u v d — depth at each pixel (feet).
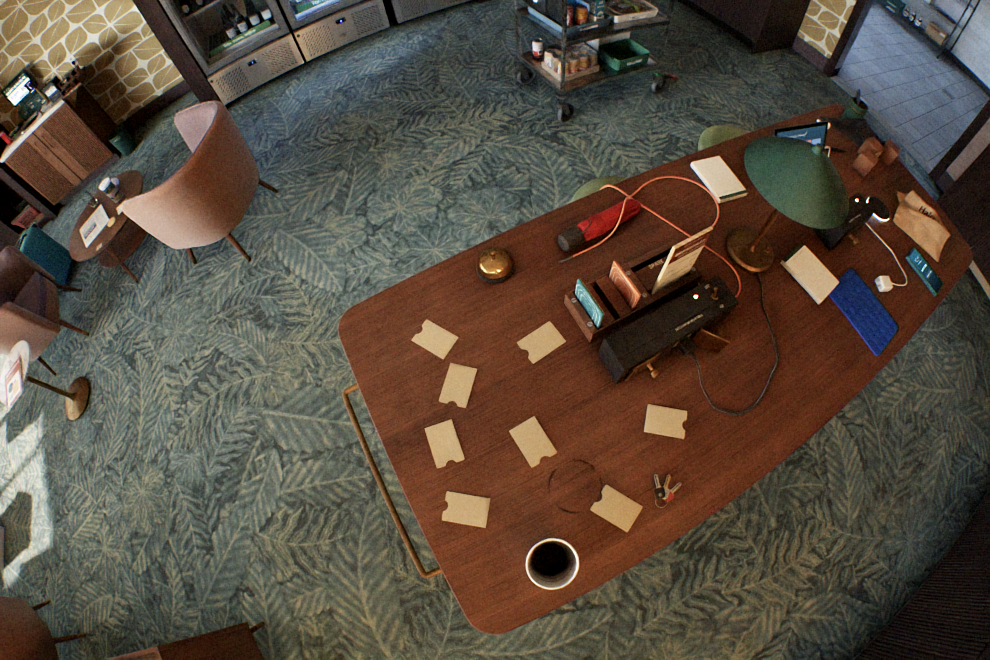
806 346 2.847
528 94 8.308
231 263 7.410
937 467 4.683
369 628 4.955
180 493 5.842
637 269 3.141
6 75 5.896
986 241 5.061
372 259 7.048
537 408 2.903
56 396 6.835
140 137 10.007
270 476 5.849
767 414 2.705
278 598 5.163
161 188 5.094
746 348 2.899
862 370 2.714
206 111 5.862
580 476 2.709
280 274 7.159
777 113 7.724
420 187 7.539
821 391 2.706
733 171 3.517
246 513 5.661
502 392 2.967
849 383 2.694
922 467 4.748
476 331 3.151
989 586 2.549
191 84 8.345
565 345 3.048
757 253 3.100
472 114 8.193
